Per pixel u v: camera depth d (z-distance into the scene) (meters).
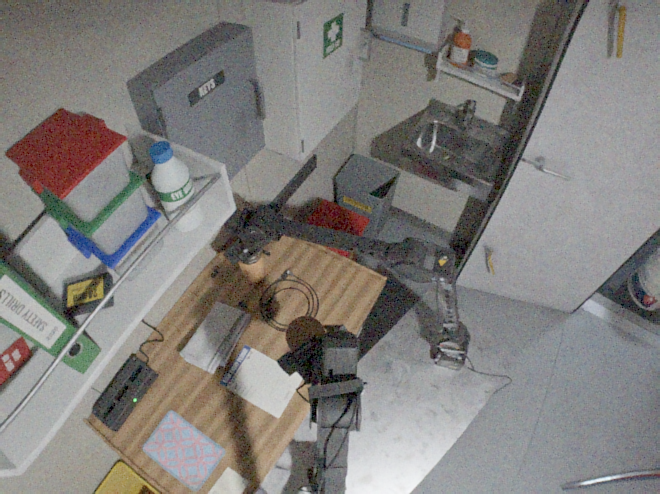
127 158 0.834
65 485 1.026
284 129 1.214
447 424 1.131
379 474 1.045
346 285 1.336
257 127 1.097
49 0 0.490
